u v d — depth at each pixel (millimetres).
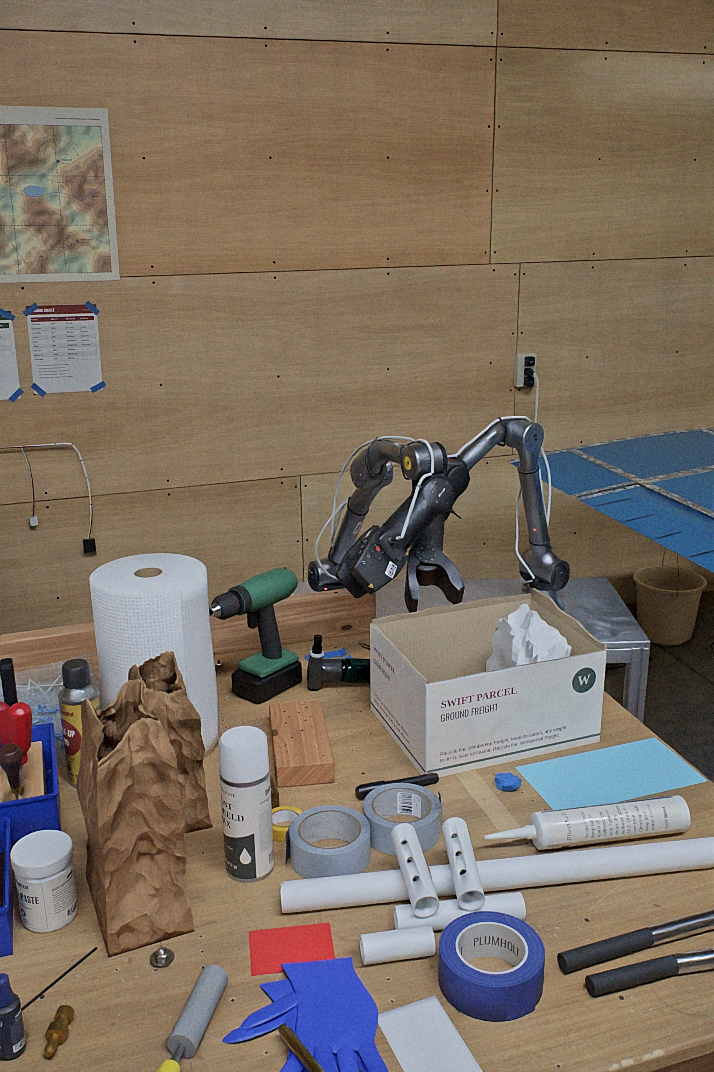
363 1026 1056
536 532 2266
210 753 1603
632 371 3860
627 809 1363
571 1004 1099
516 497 3868
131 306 3198
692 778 1518
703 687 3695
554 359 3737
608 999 1105
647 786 1499
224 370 3356
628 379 3865
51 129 2968
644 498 2356
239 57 3076
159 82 3027
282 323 3370
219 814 1445
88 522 3367
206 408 3376
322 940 1194
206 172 3148
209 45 3039
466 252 3502
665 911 1239
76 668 1462
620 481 2488
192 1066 1027
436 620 1724
